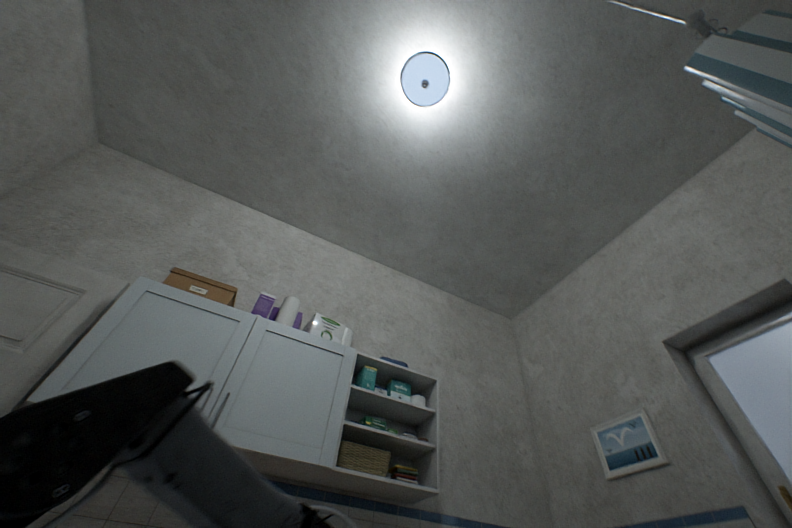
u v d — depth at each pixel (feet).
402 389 7.289
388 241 10.070
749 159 7.180
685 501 5.929
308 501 5.847
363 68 6.961
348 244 10.238
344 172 8.601
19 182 6.774
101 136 8.301
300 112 7.639
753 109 2.531
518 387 10.221
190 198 8.719
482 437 8.455
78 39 6.699
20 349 4.848
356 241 10.140
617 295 8.744
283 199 9.261
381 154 8.216
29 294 5.302
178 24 6.616
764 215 6.543
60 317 5.293
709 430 6.016
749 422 6.054
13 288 5.251
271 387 5.737
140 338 5.251
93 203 7.370
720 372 6.750
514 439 8.904
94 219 7.159
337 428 5.814
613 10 6.098
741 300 6.343
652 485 6.455
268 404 5.546
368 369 7.001
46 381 4.401
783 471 5.487
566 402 8.855
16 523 0.629
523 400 9.976
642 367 7.476
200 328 5.780
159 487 0.883
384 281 10.292
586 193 8.625
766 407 5.971
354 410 7.224
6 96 5.835
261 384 5.689
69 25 6.395
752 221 6.684
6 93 5.814
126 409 0.789
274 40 6.710
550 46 6.523
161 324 5.522
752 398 6.179
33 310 5.200
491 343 10.899
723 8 5.994
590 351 8.810
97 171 7.907
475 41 6.535
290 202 9.316
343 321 8.622
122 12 6.533
